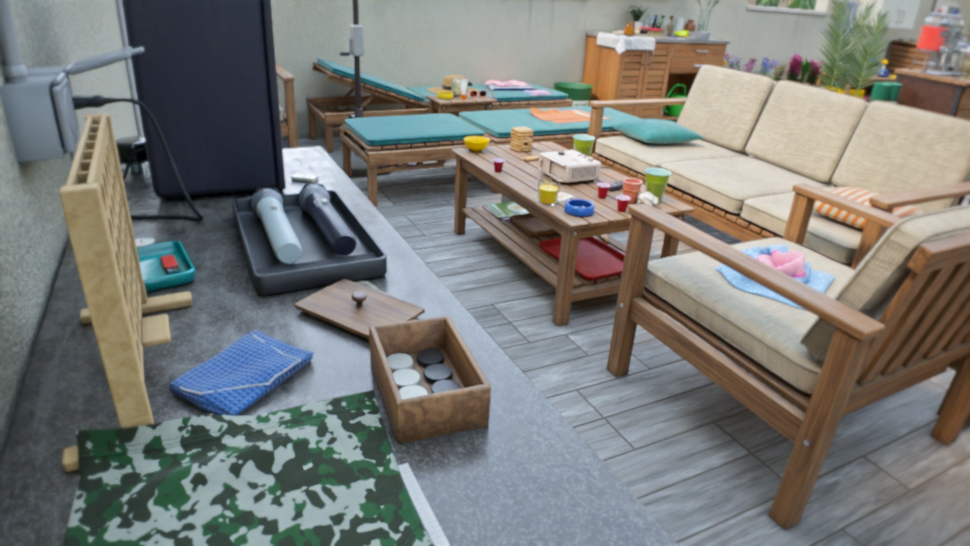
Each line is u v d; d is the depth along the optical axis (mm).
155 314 700
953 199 2330
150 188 1094
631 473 1615
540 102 4679
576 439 543
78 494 451
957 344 1570
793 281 1382
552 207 2232
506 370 635
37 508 438
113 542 413
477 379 554
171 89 952
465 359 583
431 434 535
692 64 5362
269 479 477
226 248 874
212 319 697
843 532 1450
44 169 821
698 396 1935
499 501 474
